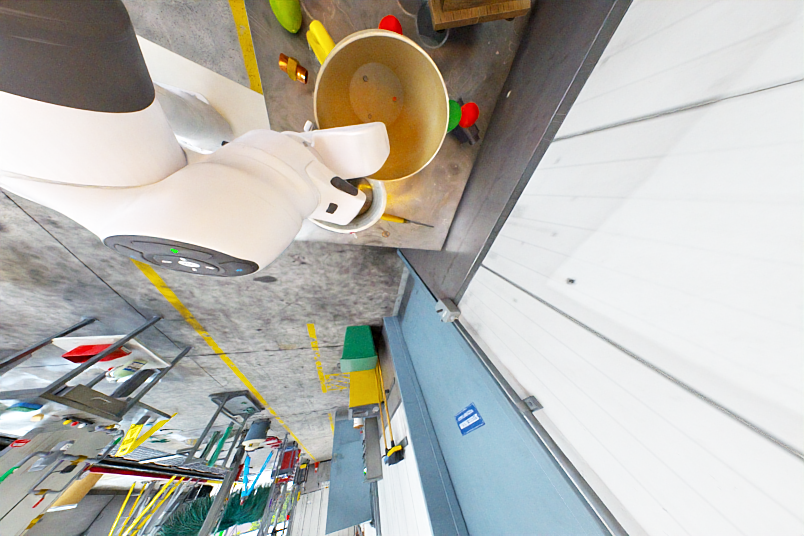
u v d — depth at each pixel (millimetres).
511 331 512
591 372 340
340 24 422
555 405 398
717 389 223
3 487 1314
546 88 433
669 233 260
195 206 112
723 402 219
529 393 456
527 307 467
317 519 8296
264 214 139
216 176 125
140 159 111
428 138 308
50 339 1438
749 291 206
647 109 282
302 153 177
